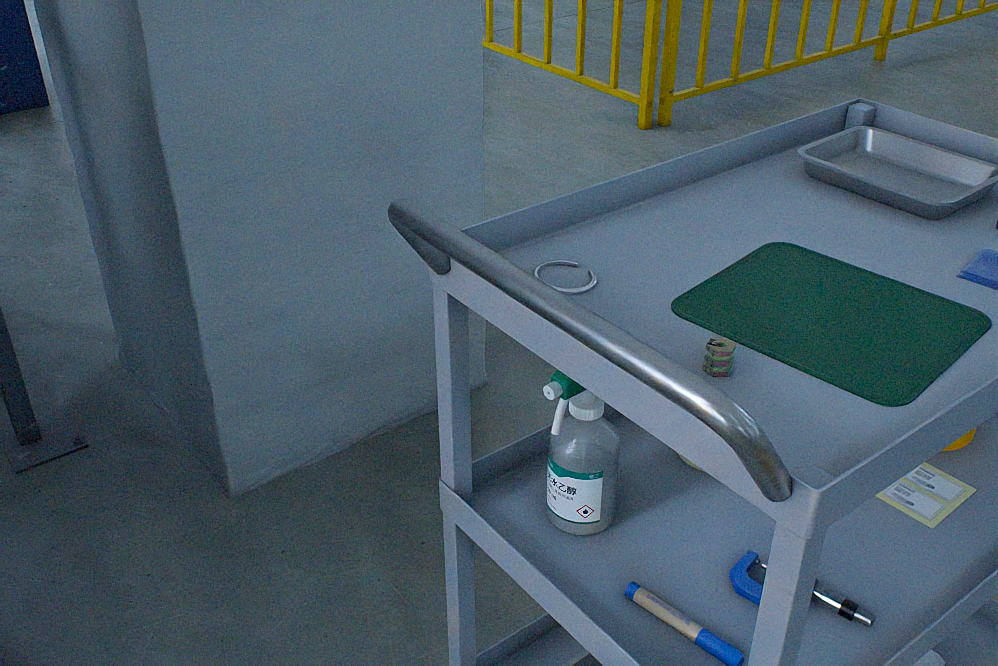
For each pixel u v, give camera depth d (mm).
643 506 1128
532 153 3271
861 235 1046
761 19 4708
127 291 1965
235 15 1451
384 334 1896
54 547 1723
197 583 1650
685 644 960
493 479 1166
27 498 1831
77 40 1656
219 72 1473
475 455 1934
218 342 1674
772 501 662
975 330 880
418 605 1608
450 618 1219
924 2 4977
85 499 1829
